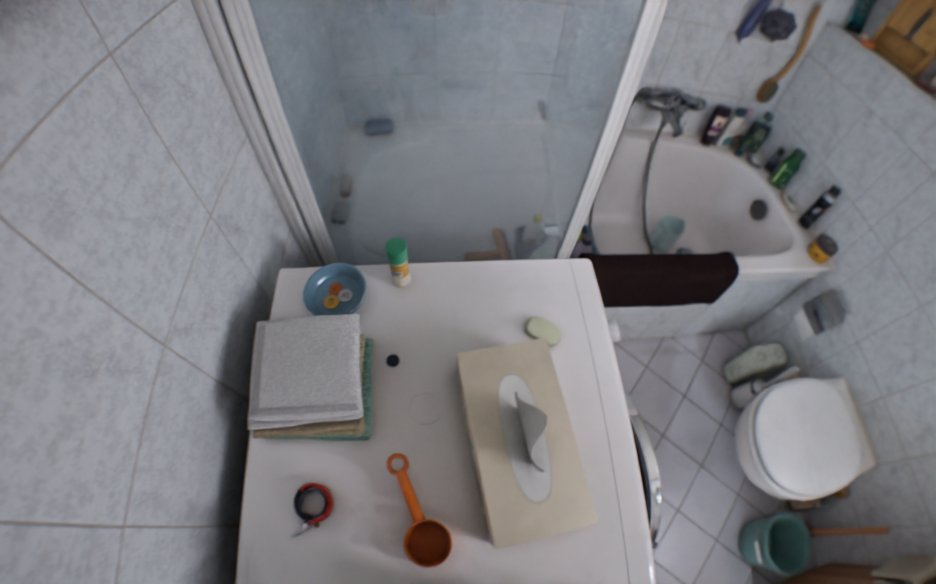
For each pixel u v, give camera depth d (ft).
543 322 1.808
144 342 1.114
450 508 1.399
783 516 3.106
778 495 2.598
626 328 4.455
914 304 2.362
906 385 2.404
